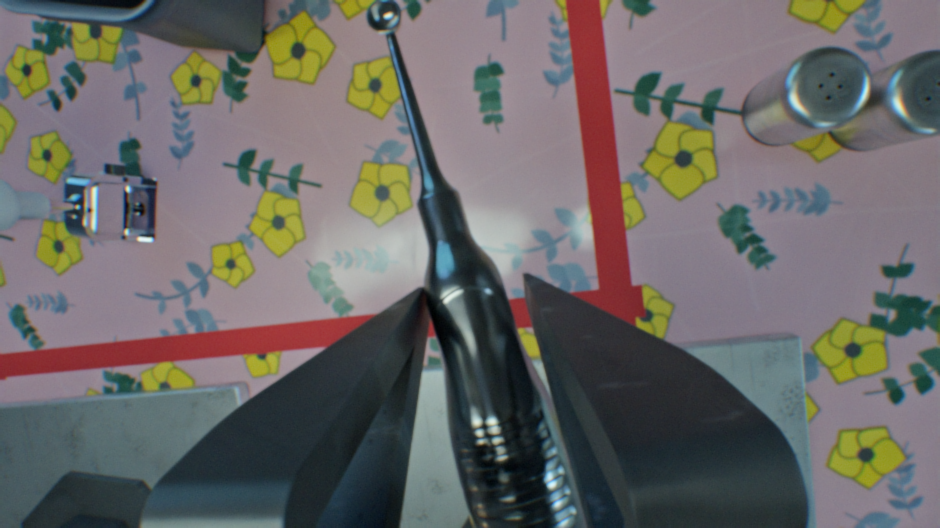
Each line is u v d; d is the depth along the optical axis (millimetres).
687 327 387
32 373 509
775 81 307
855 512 379
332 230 432
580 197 391
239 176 442
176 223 459
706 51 364
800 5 349
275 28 421
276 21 420
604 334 87
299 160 430
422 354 124
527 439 111
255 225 445
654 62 371
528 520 108
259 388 462
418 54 402
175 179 454
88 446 485
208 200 450
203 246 456
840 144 349
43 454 497
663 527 55
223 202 448
